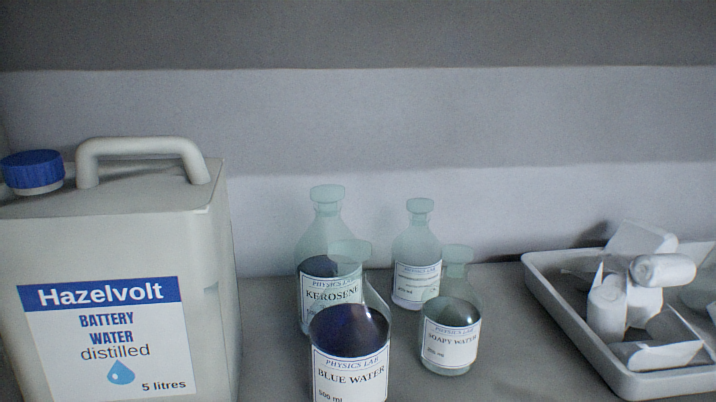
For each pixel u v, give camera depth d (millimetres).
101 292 413
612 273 639
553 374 560
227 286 478
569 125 715
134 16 583
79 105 616
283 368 563
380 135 684
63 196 417
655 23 669
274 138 666
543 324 640
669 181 778
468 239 773
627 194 778
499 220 766
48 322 418
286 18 606
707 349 489
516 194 751
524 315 656
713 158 771
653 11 662
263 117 652
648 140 742
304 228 728
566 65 677
